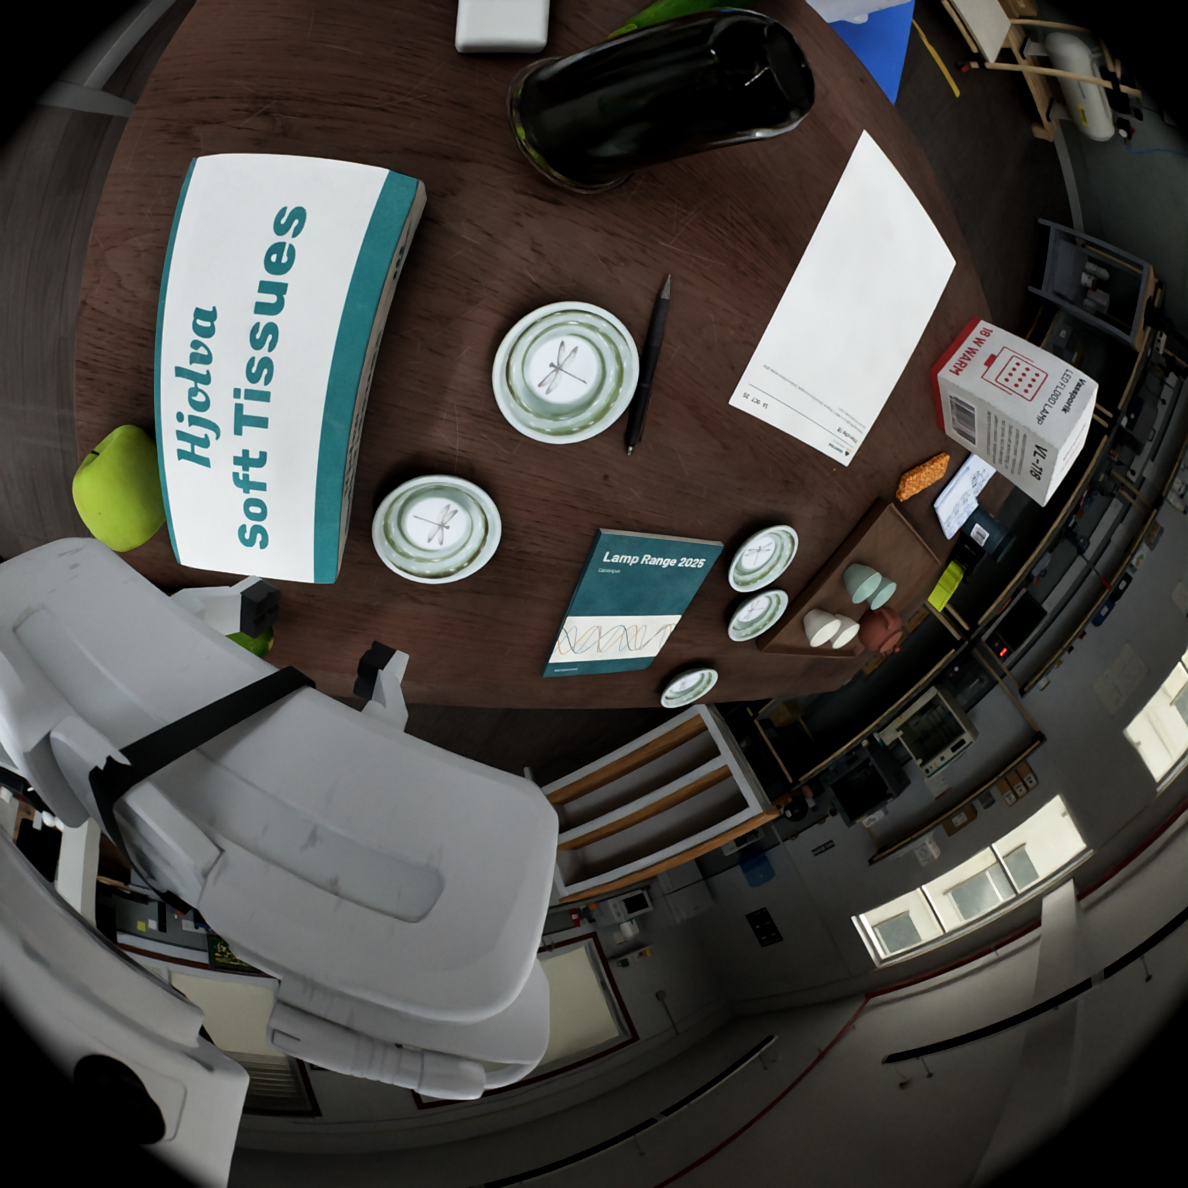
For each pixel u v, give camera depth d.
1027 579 1.610
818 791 2.906
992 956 1.061
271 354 0.134
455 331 0.219
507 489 0.309
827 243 0.234
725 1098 1.128
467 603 0.372
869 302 0.280
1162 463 0.875
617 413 0.271
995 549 0.600
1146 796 0.680
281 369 0.140
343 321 0.139
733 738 2.441
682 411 0.311
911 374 0.354
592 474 0.325
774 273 0.247
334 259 0.120
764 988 2.537
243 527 0.179
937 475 0.483
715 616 0.529
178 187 0.079
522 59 0.107
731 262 0.235
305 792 0.070
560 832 2.231
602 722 2.328
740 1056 1.678
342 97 0.092
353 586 0.316
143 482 0.145
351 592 0.319
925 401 0.390
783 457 0.379
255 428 0.151
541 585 0.388
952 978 1.176
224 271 0.098
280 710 0.084
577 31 0.097
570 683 0.521
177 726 0.053
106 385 0.126
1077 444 0.246
